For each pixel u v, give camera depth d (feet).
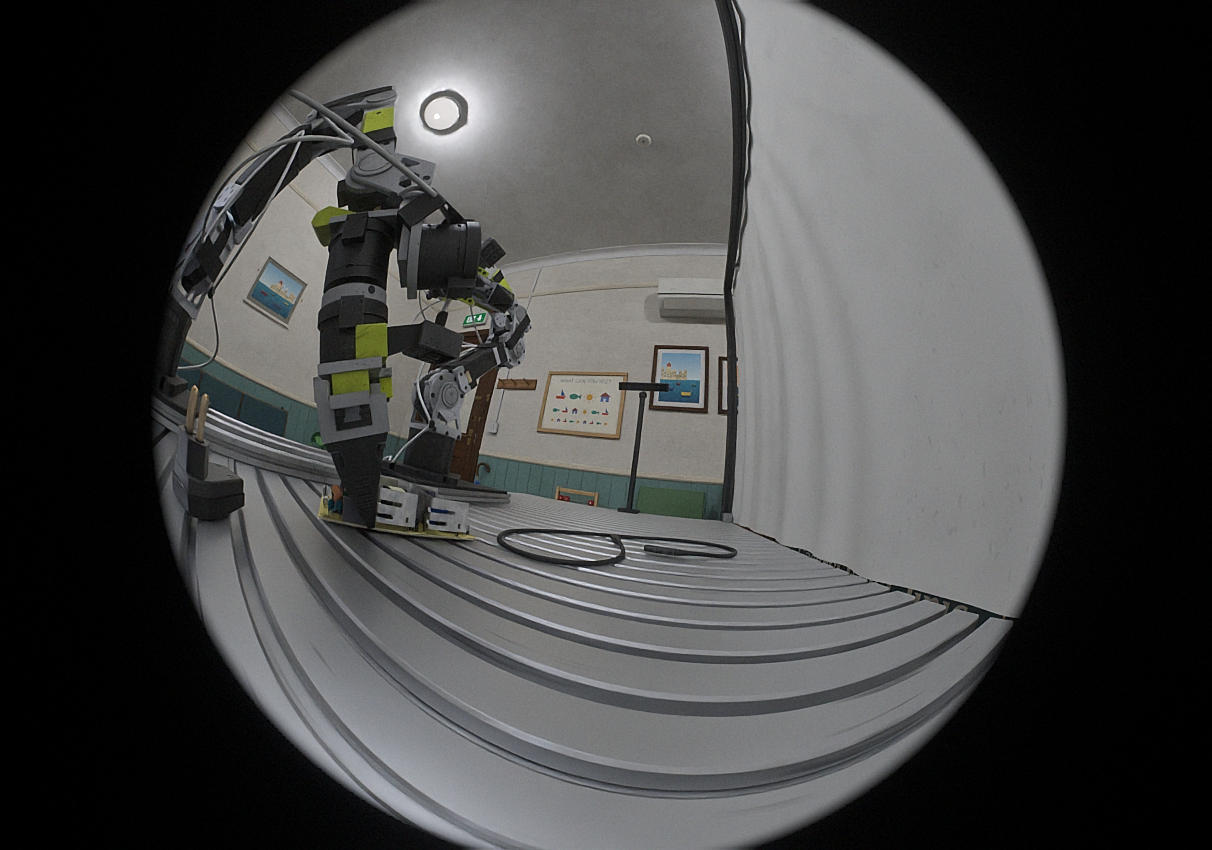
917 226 0.264
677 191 5.971
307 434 5.237
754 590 0.520
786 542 1.107
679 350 7.075
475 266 0.616
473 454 7.764
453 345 0.716
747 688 0.173
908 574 0.309
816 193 0.716
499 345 1.926
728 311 3.230
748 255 2.253
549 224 7.669
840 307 0.754
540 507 1.962
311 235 3.992
